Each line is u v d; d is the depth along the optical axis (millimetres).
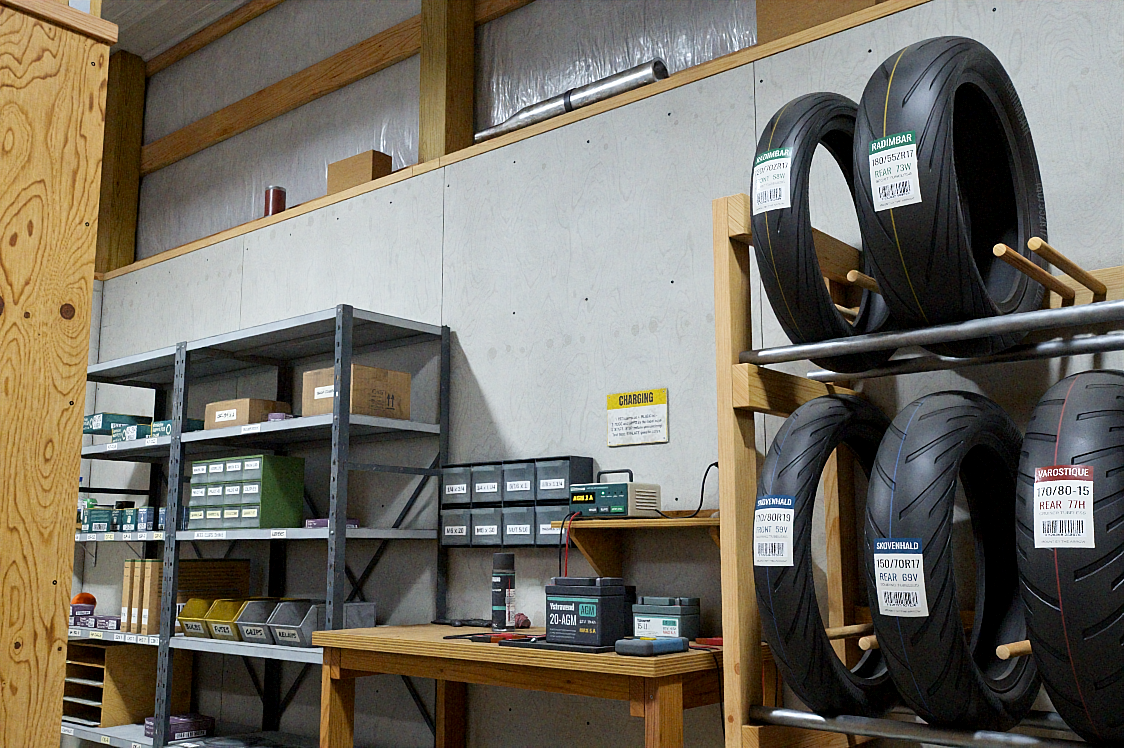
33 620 1825
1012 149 2204
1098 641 1567
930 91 1858
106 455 4467
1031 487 1654
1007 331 1842
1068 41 2339
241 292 4409
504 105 3773
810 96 2148
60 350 1908
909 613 1744
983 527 2255
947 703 1784
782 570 1885
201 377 4494
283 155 4644
